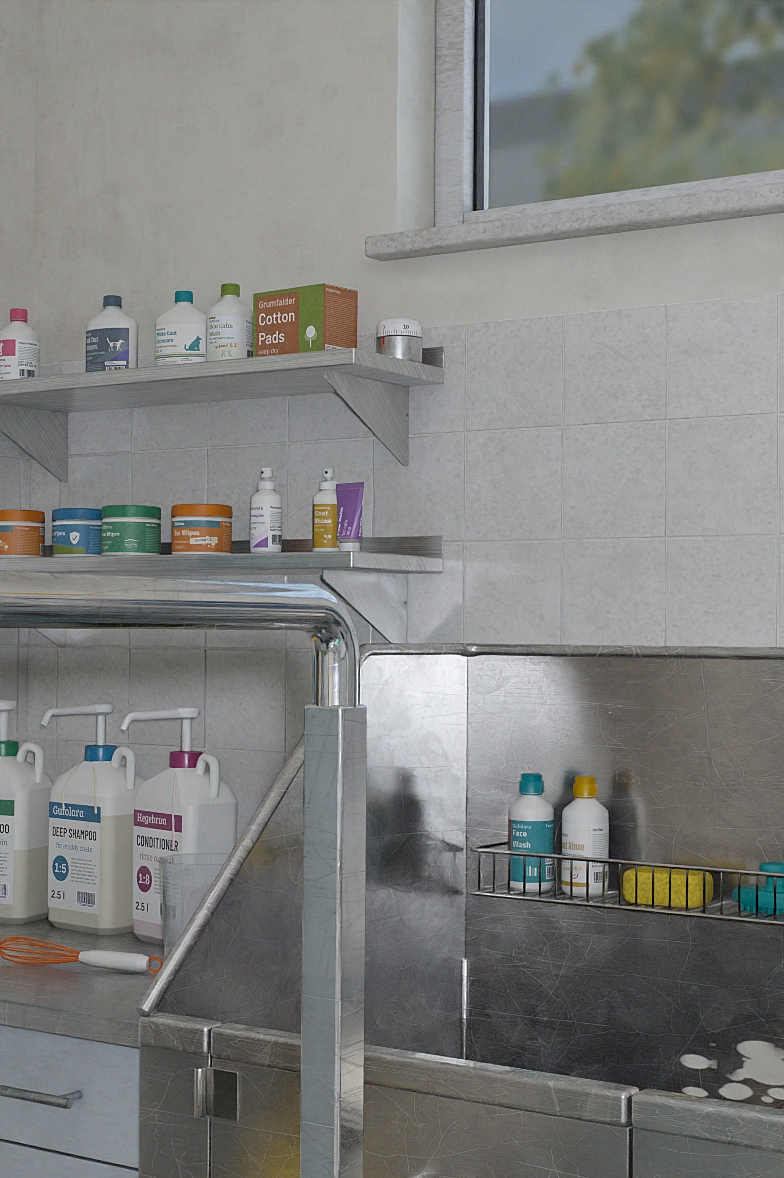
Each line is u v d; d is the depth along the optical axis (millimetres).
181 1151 1938
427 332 2582
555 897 2302
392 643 2365
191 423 2811
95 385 2623
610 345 2426
